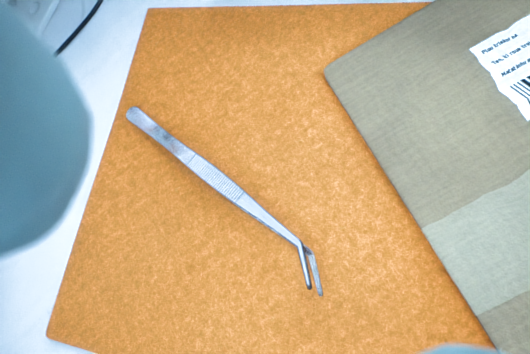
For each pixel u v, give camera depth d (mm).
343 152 241
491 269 202
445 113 226
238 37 281
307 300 227
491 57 226
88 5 333
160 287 253
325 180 240
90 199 283
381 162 229
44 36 339
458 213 212
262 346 228
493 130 217
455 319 204
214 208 256
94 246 273
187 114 278
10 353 276
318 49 261
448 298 207
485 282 201
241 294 238
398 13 252
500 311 196
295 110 256
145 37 304
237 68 275
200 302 244
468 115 222
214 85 277
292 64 264
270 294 233
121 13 321
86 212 282
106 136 297
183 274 251
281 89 262
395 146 229
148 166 277
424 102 230
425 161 223
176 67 290
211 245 250
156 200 269
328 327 220
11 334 279
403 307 212
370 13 257
